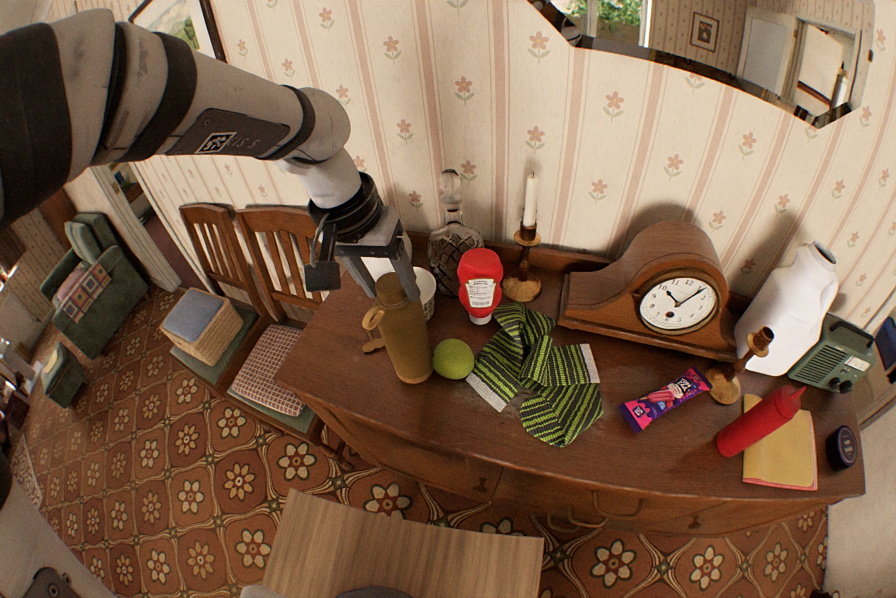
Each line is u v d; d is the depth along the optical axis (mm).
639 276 464
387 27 457
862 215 268
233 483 1197
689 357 528
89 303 1528
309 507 433
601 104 447
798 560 551
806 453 325
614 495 492
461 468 668
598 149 509
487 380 538
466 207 716
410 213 784
